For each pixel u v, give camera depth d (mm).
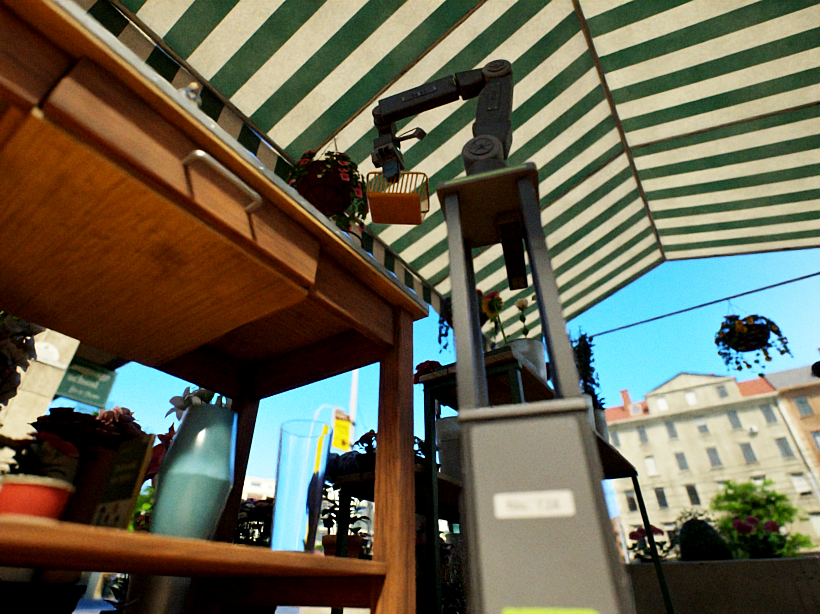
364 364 1096
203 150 705
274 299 844
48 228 688
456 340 661
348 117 2358
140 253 736
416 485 1308
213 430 682
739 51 2198
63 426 1054
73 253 738
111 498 732
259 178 762
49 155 572
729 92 2405
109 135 575
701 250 3637
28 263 761
